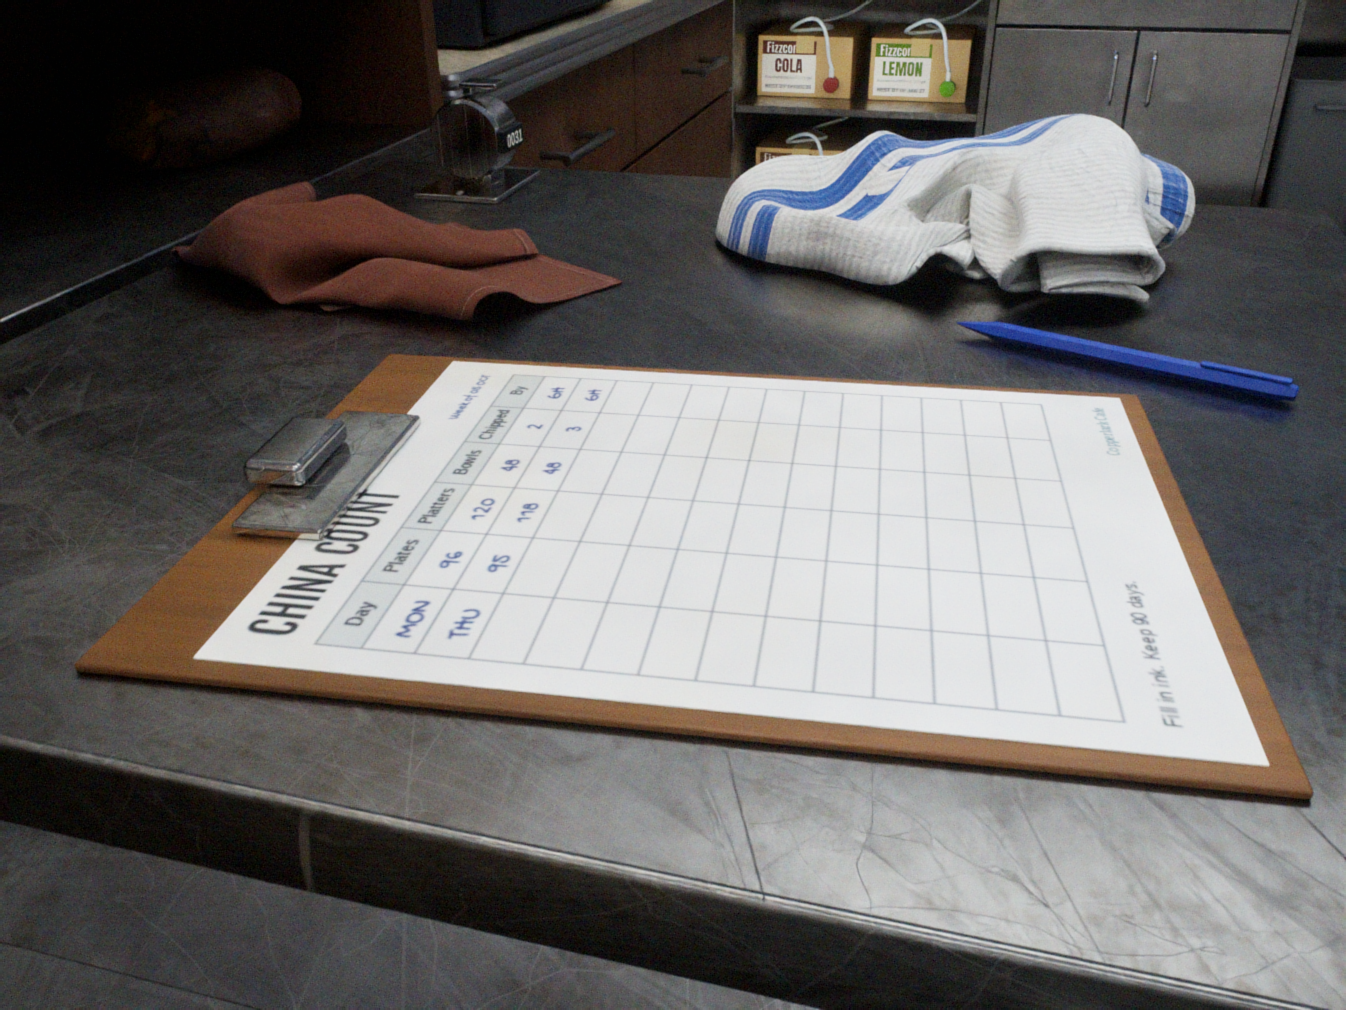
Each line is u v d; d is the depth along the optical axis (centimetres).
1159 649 31.5
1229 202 295.8
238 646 32.1
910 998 24.7
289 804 27.5
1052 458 41.5
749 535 37.1
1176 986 22.7
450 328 54.9
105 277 63.2
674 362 50.9
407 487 40.2
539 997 22.6
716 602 33.7
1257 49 278.2
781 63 327.7
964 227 60.4
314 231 58.2
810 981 25.3
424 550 36.5
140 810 29.1
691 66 179.8
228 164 85.6
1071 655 31.3
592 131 134.2
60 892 25.0
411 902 27.9
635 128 157.0
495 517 38.3
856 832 26.3
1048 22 287.6
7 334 57.3
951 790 27.4
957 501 38.8
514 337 53.8
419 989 22.8
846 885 24.9
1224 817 26.5
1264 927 23.8
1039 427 43.8
